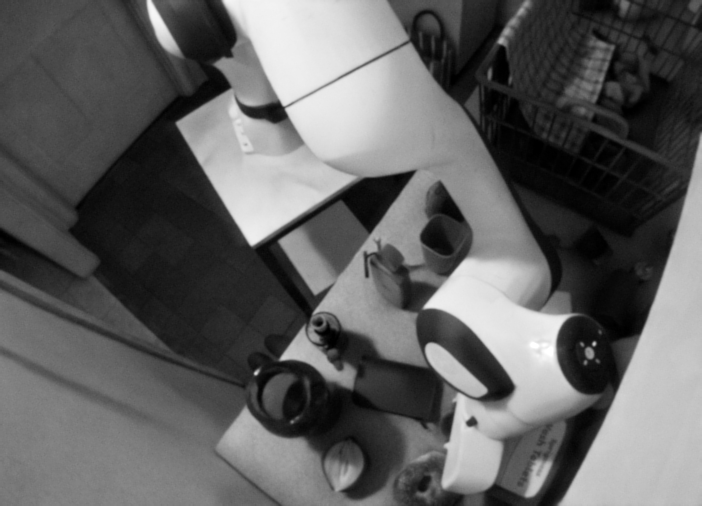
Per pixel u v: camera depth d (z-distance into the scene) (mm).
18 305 576
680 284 134
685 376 98
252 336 1677
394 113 287
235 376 1616
